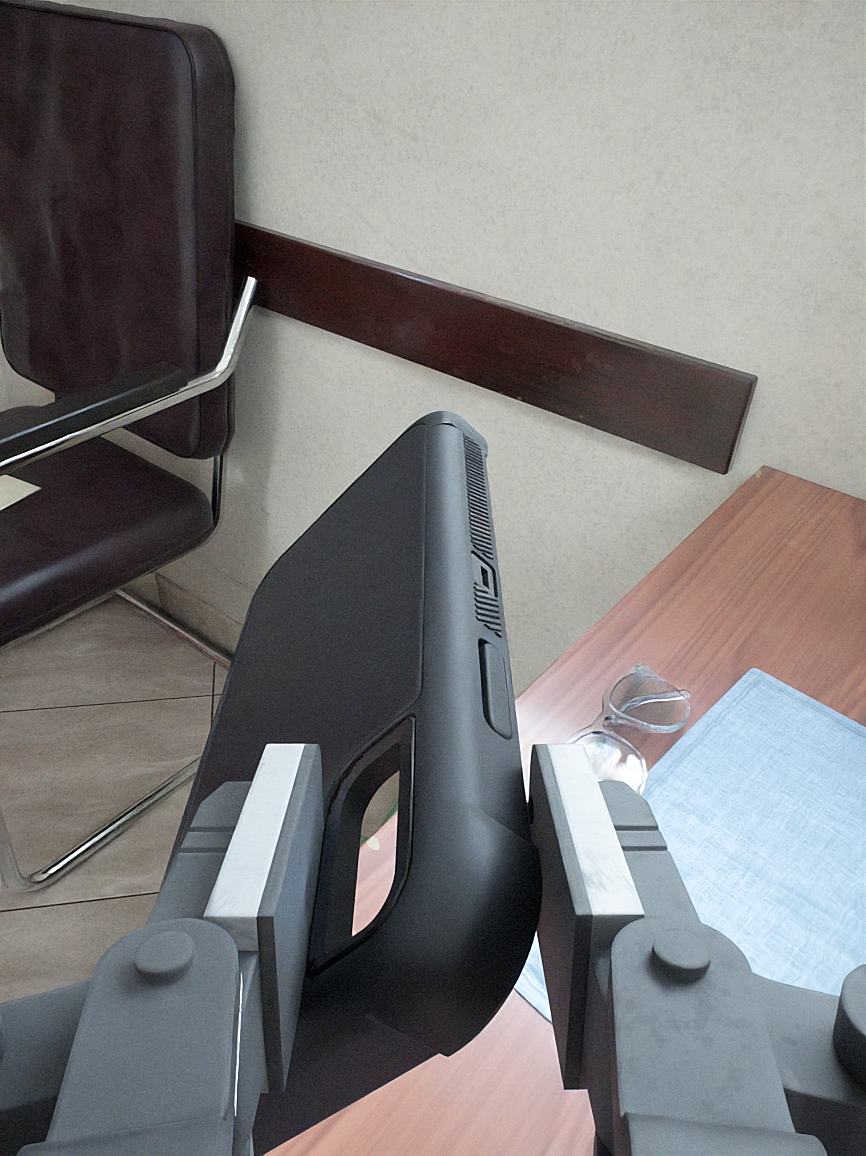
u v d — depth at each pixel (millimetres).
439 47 843
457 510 167
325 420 1192
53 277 1216
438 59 849
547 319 886
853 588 657
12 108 1151
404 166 929
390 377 1080
